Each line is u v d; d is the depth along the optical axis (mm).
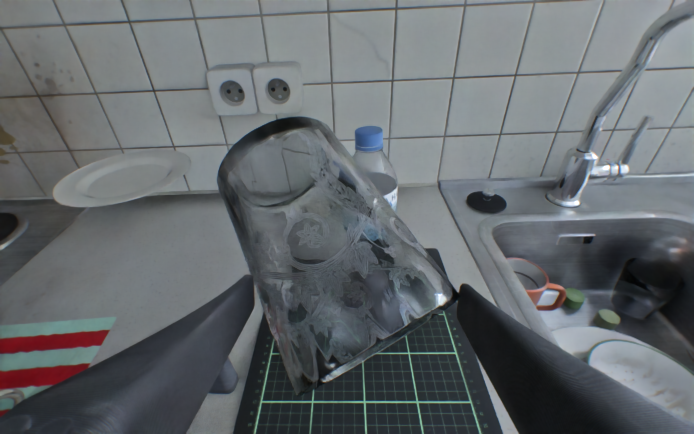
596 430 54
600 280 609
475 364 332
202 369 81
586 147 520
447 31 488
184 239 530
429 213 561
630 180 615
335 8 472
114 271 474
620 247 569
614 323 538
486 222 539
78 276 468
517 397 76
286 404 308
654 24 396
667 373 437
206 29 488
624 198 583
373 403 305
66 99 549
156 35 493
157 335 75
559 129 574
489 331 93
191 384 75
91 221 585
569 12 473
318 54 507
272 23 483
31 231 560
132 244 524
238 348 362
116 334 384
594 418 55
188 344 75
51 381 339
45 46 503
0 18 481
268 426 293
